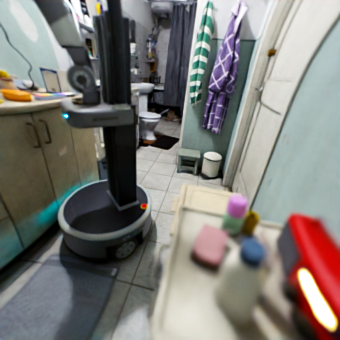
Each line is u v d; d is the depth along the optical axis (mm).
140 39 3425
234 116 1962
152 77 4286
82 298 936
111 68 796
